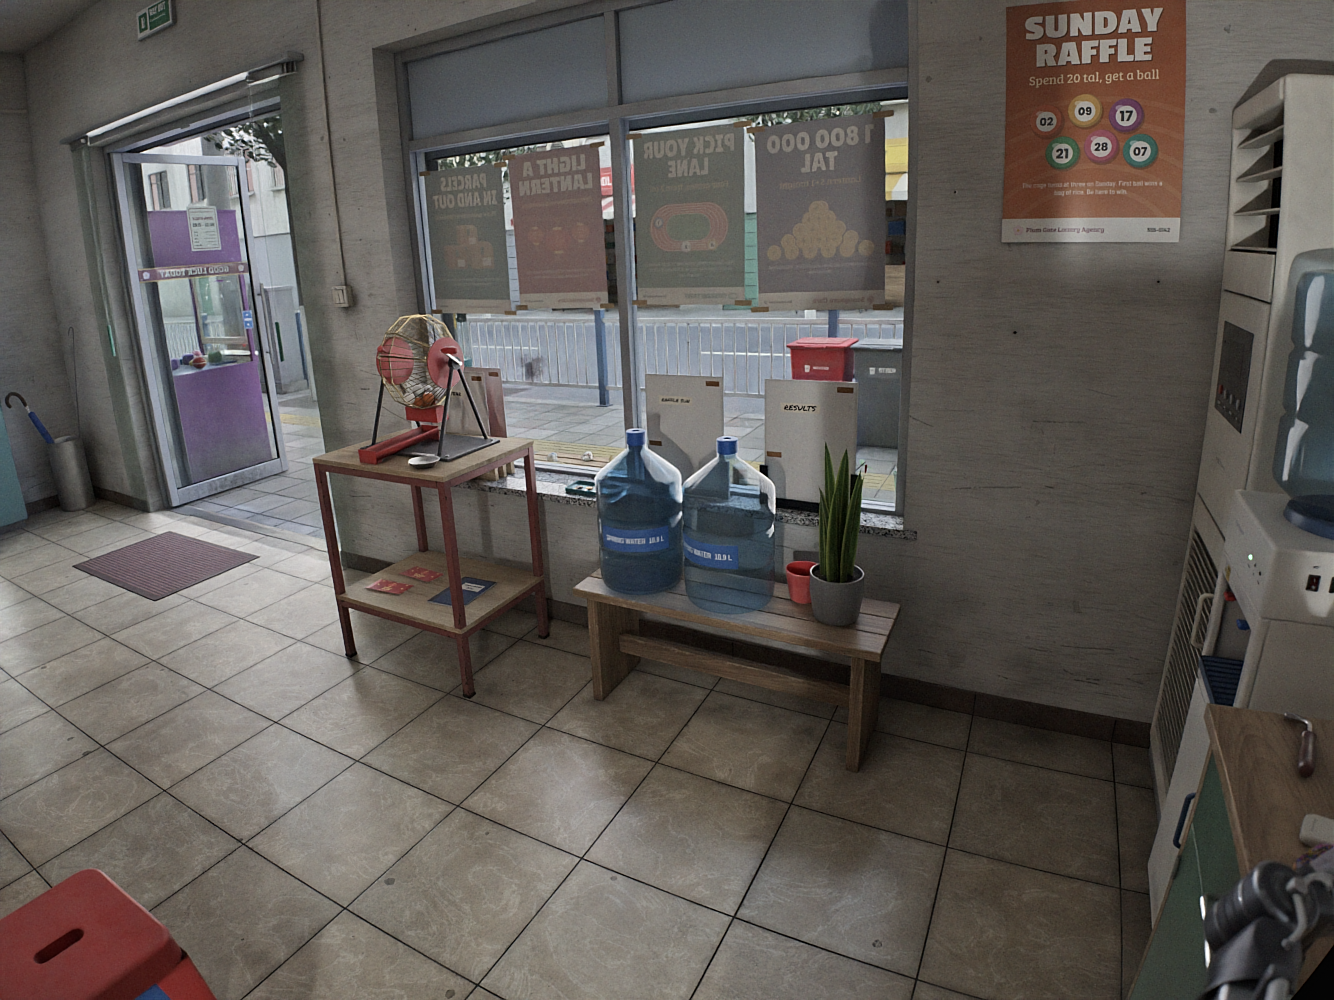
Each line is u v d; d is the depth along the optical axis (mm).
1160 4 1550
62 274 4369
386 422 3153
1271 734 867
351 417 3257
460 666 2402
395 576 2778
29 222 4316
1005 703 2137
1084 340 1824
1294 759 813
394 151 2864
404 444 2490
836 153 2140
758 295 2362
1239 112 1439
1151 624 1895
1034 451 1948
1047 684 2072
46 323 4486
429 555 2965
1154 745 1821
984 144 1825
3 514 4072
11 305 4278
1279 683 1047
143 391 4317
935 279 1967
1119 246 1732
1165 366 1743
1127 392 1801
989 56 1765
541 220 2690
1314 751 789
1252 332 1337
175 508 4500
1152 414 1783
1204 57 1535
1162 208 1660
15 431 4369
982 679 2165
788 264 2291
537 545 2690
